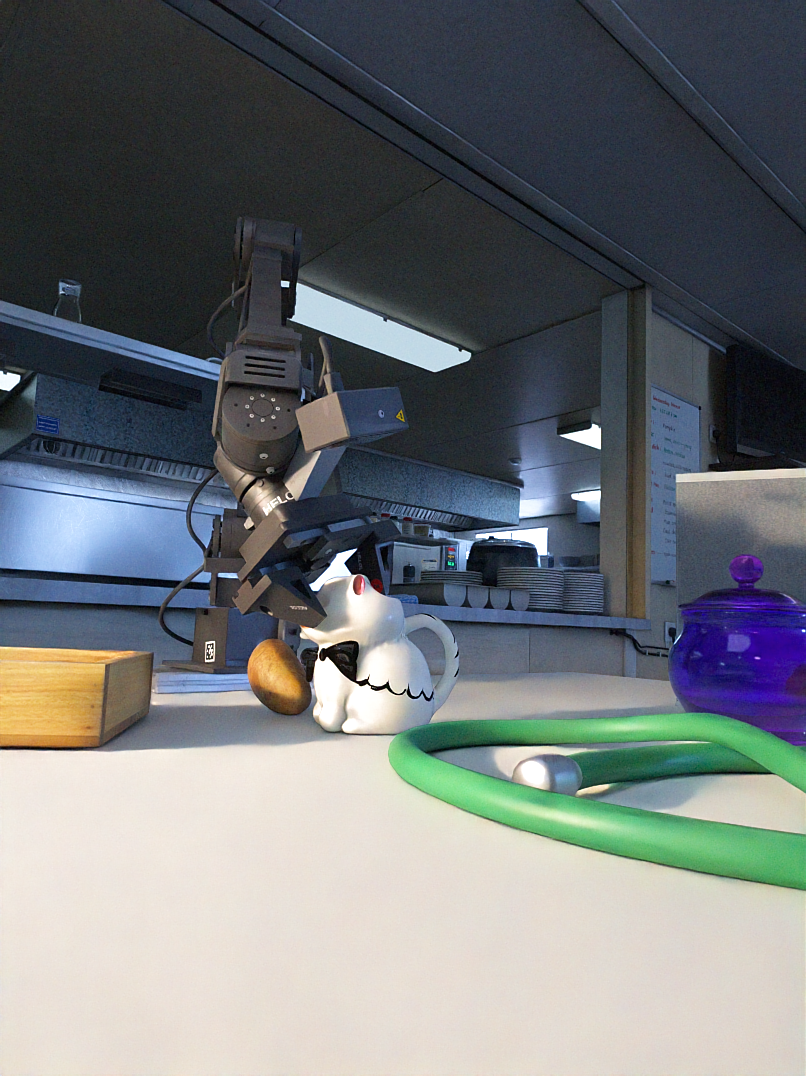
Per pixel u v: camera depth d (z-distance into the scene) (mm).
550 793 285
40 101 2063
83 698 419
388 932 192
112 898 207
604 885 234
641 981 171
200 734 496
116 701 455
